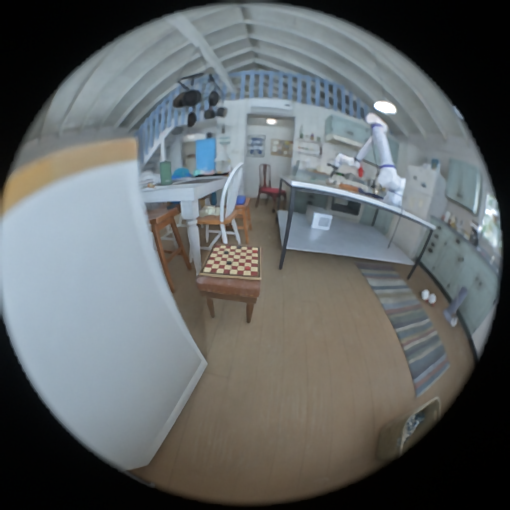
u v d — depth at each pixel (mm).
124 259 198
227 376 602
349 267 1449
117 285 188
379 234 1842
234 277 716
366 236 1691
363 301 1026
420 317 729
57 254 82
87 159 90
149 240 246
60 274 87
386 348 622
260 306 1022
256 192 4107
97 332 141
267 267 1413
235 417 413
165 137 2784
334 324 870
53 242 74
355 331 798
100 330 148
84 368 93
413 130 1115
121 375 170
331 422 333
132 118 2431
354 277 1303
